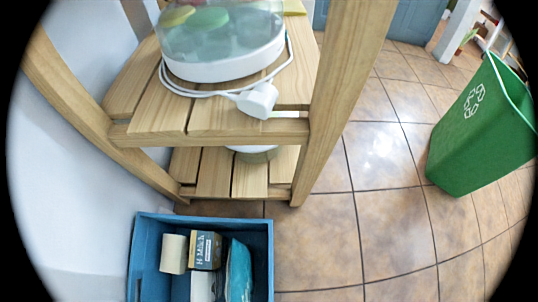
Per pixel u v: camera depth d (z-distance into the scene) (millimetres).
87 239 264
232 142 308
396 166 730
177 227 615
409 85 990
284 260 572
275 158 622
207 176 593
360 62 167
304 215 646
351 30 139
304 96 294
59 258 183
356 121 849
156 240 482
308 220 637
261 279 535
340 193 684
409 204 646
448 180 610
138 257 387
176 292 502
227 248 578
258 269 552
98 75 308
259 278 537
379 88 963
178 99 297
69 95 195
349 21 132
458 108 592
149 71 343
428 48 1265
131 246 400
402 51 1189
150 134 272
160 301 431
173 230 591
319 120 248
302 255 579
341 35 144
